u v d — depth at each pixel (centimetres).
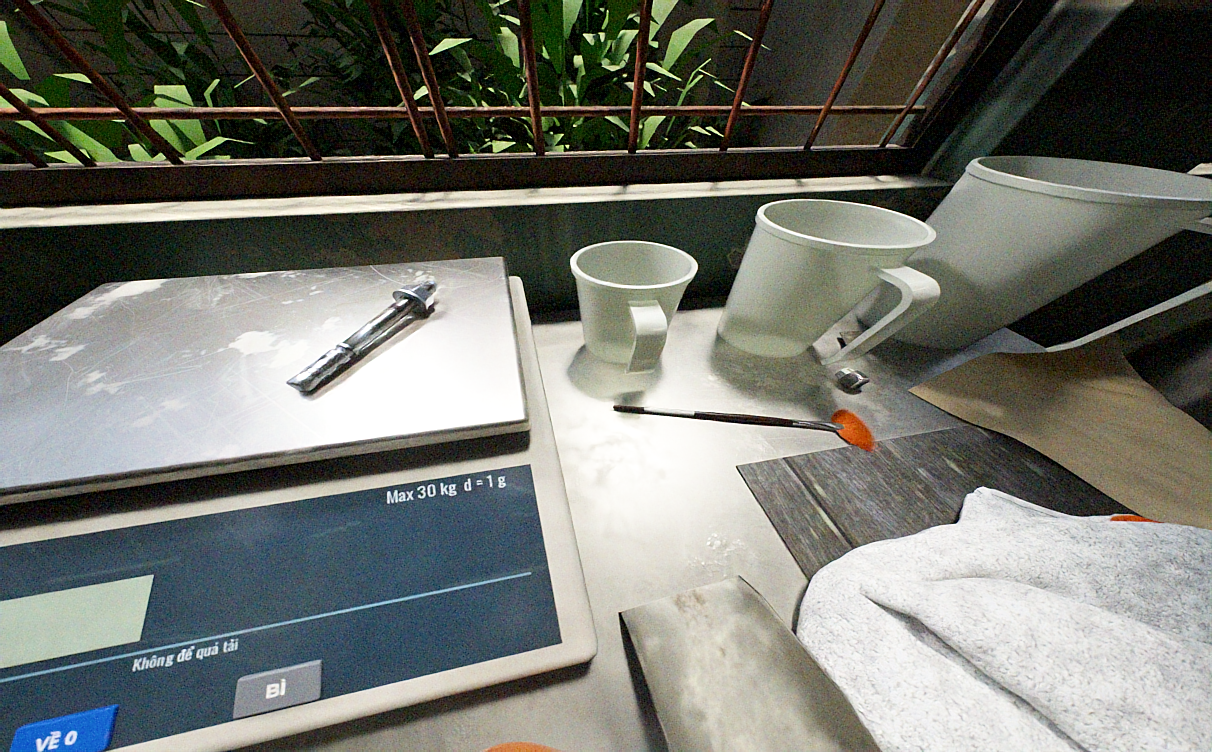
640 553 21.5
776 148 38.7
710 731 15.6
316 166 30.9
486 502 17.2
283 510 16.3
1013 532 19.6
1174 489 24.9
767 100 214.9
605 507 23.7
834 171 40.8
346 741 15.5
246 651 14.1
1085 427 28.8
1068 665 13.9
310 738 15.5
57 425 16.3
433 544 16.2
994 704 14.2
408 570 15.7
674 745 14.3
